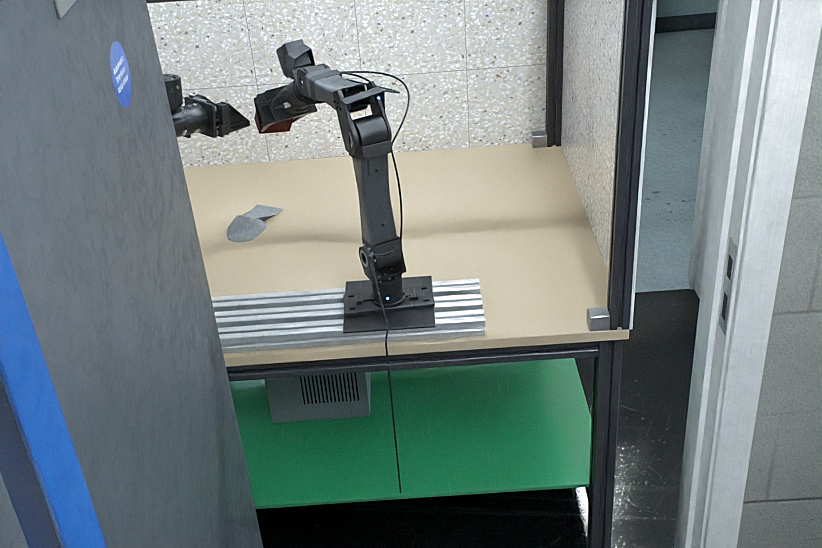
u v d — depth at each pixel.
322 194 2.593
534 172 2.619
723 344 1.728
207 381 1.550
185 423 1.392
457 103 2.707
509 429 2.479
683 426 2.794
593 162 2.263
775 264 1.615
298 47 2.088
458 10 2.569
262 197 2.601
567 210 2.431
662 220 3.782
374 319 2.004
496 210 2.455
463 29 2.596
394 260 1.989
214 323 1.633
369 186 1.906
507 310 2.080
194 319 1.492
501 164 2.673
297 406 2.532
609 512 2.288
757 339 1.697
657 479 2.626
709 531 1.947
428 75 2.661
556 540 2.470
